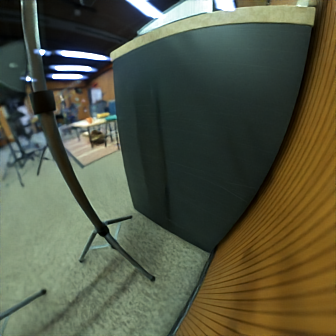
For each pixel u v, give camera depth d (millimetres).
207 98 229
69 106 5180
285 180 156
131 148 477
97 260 445
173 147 351
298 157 129
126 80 326
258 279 105
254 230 209
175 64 224
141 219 705
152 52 232
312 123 99
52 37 1184
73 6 702
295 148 142
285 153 179
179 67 223
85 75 4487
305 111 117
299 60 89
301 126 128
